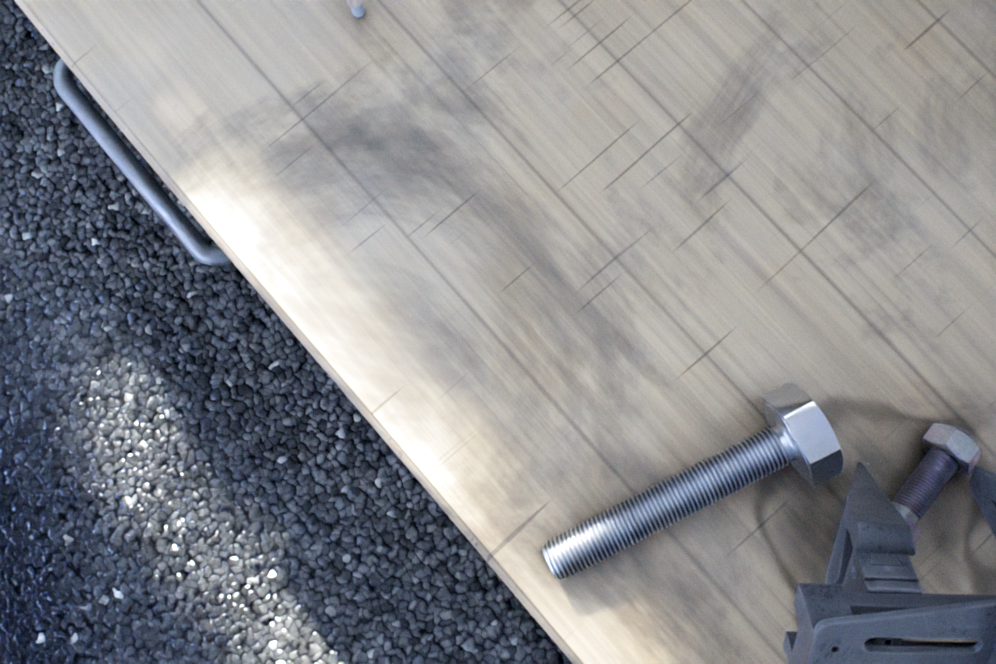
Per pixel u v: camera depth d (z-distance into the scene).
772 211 0.451
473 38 0.467
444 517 1.314
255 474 1.327
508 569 0.424
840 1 0.469
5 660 1.287
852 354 0.439
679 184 0.454
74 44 0.469
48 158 1.410
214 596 1.299
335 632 1.290
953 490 0.428
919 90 0.460
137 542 1.313
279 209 0.454
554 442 0.433
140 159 1.407
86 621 1.295
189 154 0.459
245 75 0.465
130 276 1.377
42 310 1.370
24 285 1.377
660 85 0.462
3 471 1.331
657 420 0.435
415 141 0.459
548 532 0.427
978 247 0.447
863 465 0.413
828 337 0.440
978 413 0.433
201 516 1.318
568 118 0.460
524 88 0.463
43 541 1.314
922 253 0.447
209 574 1.304
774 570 0.423
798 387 0.411
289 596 1.298
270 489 1.323
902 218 0.450
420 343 0.442
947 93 0.460
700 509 0.428
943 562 0.422
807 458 0.394
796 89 0.461
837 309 0.442
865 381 0.437
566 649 0.420
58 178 1.404
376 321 0.444
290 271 0.448
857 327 0.441
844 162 0.454
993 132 0.456
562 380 0.438
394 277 0.447
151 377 1.352
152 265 1.380
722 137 0.457
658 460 0.431
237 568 1.305
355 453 1.330
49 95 1.427
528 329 0.442
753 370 0.438
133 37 0.470
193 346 1.359
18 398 1.349
